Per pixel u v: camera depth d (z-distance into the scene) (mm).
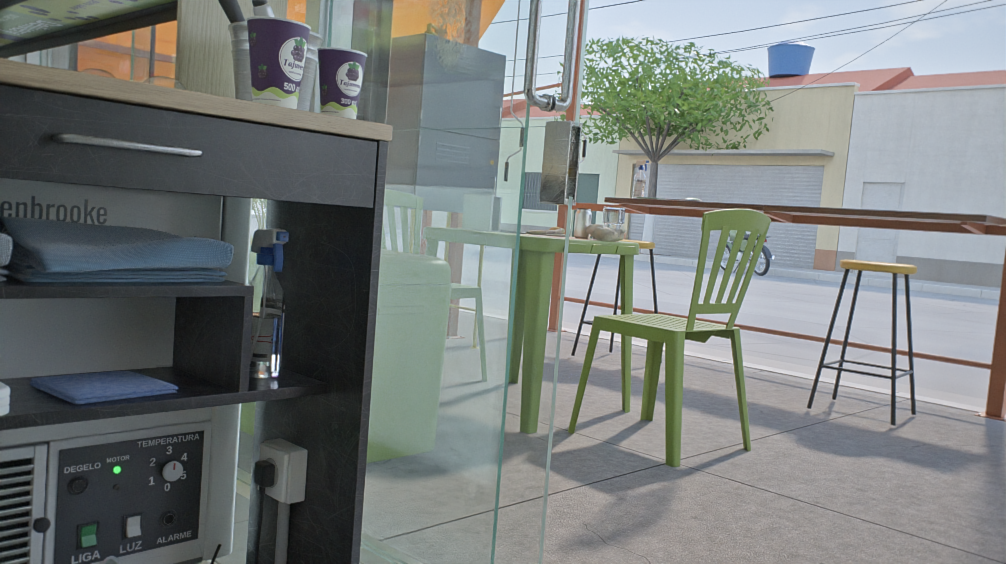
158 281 1246
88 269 1139
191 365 1420
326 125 1247
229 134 1152
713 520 2306
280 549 1496
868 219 4500
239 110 1148
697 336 3107
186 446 1519
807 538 2228
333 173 1276
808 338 4726
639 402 3787
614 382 4224
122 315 1417
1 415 1087
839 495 2632
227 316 1335
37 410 1122
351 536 1381
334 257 1414
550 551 1998
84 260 1145
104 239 1258
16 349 1310
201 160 1129
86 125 1023
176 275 1263
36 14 2092
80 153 1022
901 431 3627
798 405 4013
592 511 2299
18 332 1310
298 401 1490
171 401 1235
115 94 1033
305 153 1239
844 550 2164
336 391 1410
